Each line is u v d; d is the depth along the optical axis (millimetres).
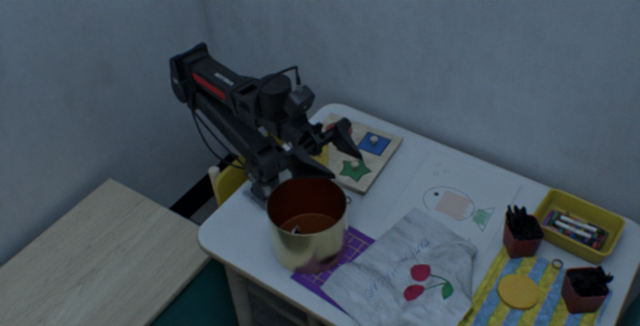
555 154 1334
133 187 1768
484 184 1385
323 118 1568
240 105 1190
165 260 1439
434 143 1487
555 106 1262
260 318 1770
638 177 1252
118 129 1631
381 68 1475
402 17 1350
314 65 1605
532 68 1240
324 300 1193
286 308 1790
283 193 1273
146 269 1424
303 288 1214
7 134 1362
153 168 1808
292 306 1793
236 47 1749
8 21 1265
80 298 1377
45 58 1368
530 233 1172
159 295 1373
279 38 1621
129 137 1677
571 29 1145
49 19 1340
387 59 1447
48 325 1333
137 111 1664
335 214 1312
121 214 1544
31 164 1445
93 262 1444
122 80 1578
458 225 1309
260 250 1283
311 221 1327
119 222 1526
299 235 1150
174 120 1804
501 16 1211
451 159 1442
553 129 1298
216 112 1325
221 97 1254
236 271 1270
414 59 1400
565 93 1232
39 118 1414
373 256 1254
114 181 1626
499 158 1431
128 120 1649
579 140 1278
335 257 1224
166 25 1633
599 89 1185
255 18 1629
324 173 1059
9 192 1424
